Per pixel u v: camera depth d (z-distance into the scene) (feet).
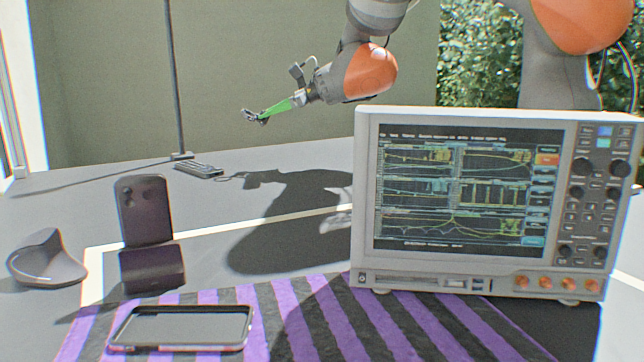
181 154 4.180
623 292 1.824
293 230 2.509
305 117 12.165
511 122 1.509
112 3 9.503
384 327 1.605
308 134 12.344
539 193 1.573
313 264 2.112
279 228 2.539
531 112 1.603
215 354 1.468
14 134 3.596
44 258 1.944
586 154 1.507
